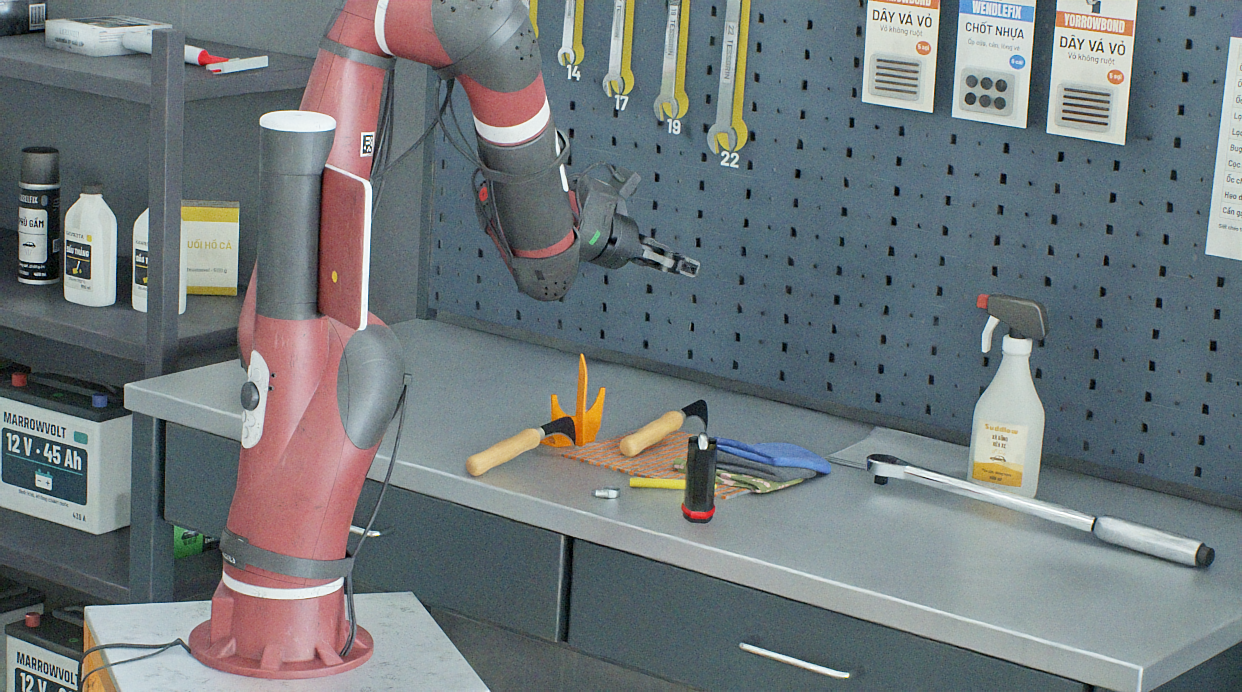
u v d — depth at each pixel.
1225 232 3.403
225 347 4.212
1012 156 3.569
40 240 4.412
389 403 3.109
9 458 4.521
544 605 3.402
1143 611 3.069
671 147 3.900
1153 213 3.460
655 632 3.301
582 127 3.991
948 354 3.678
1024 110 3.508
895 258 3.703
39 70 4.125
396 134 4.295
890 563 3.189
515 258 3.412
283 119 3.014
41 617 4.585
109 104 4.681
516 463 3.508
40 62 4.138
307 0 4.363
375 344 3.118
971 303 3.643
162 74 3.956
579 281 4.042
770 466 3.464
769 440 3.673
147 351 4.073
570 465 3.512
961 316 3.656
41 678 4.507
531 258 3.411
